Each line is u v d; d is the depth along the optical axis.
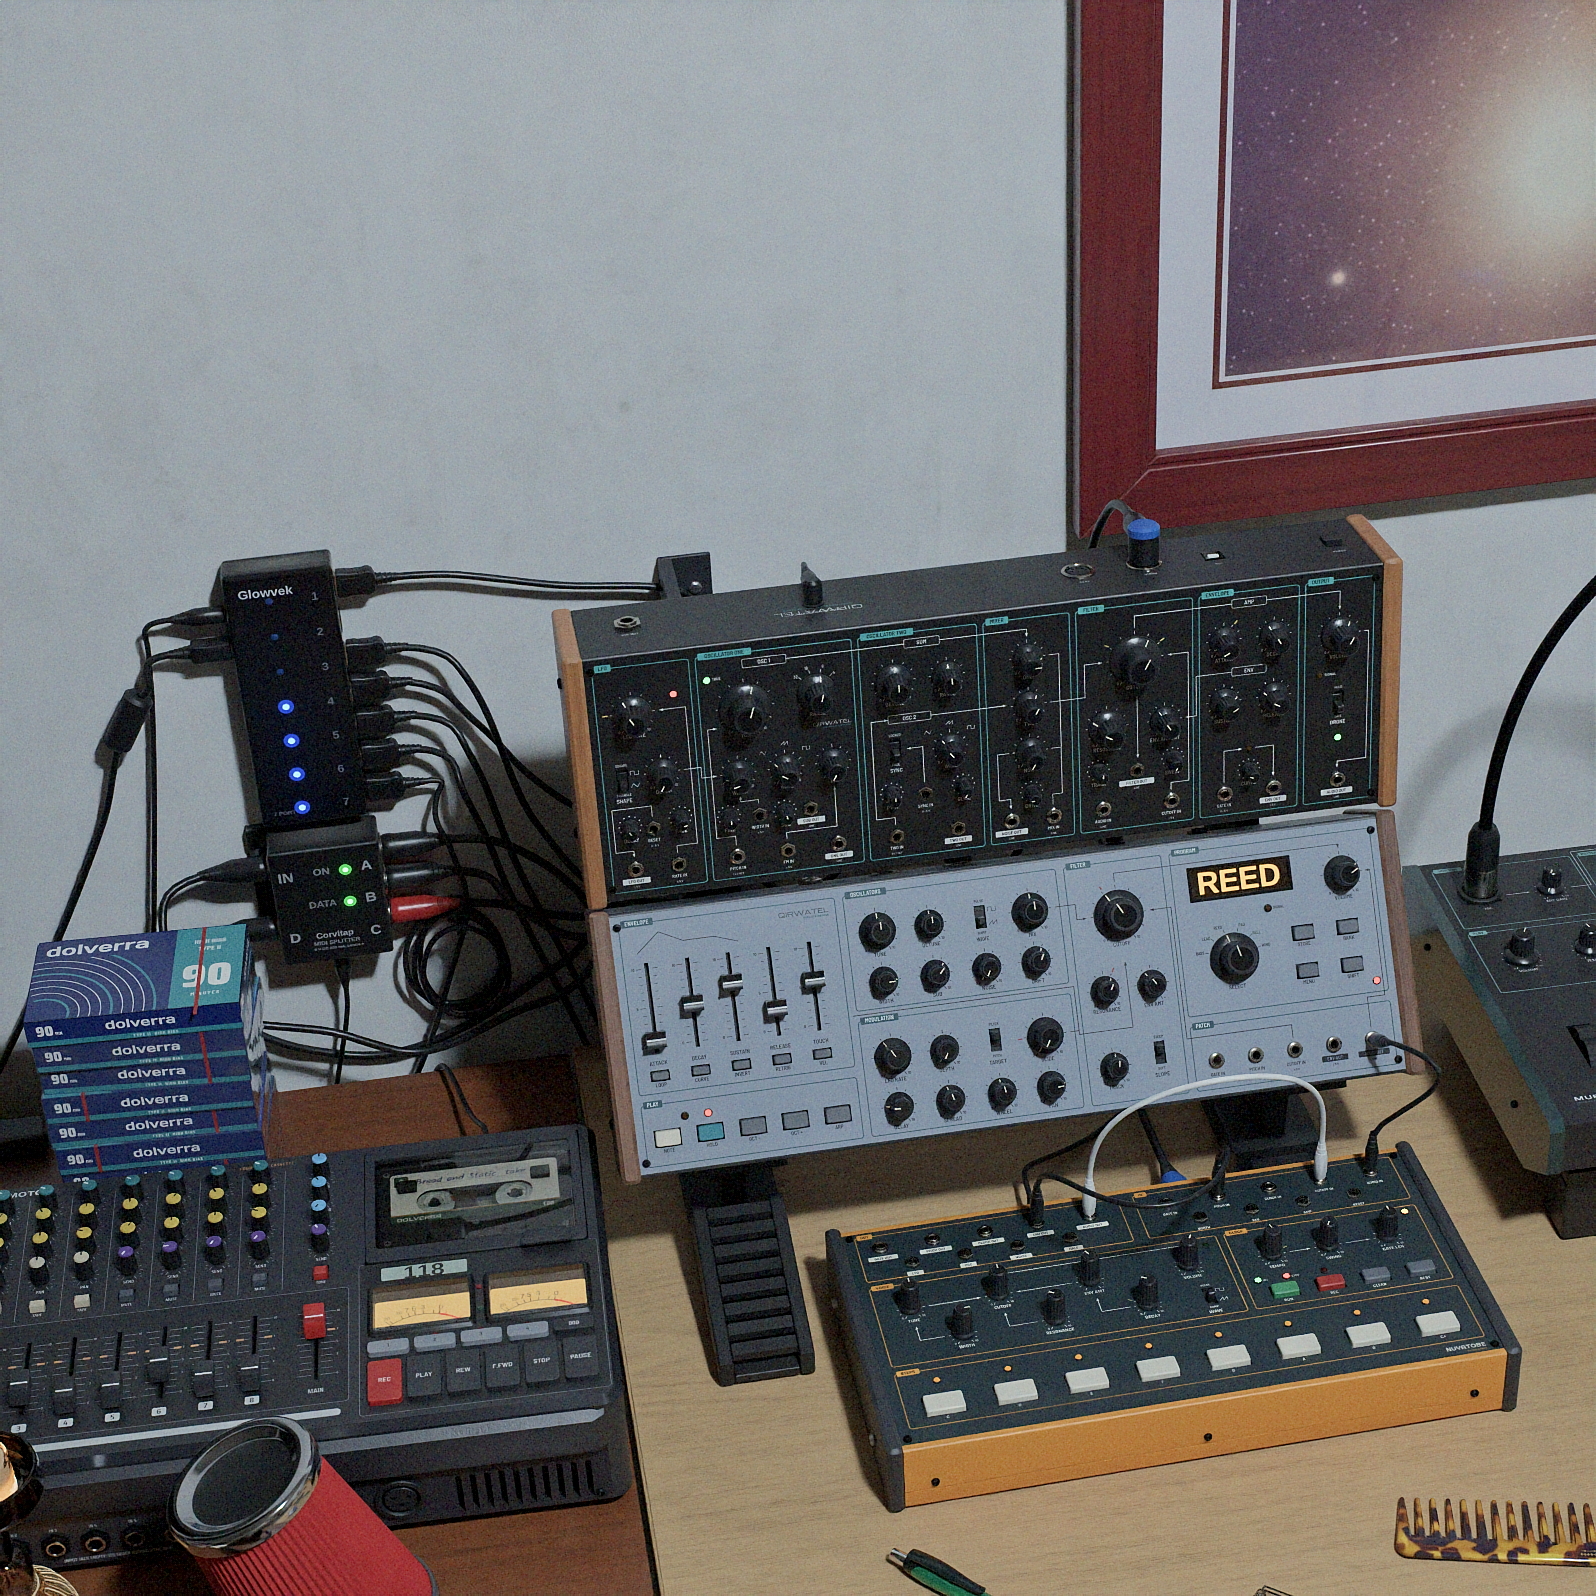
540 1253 1.555
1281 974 1.597
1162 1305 1.552
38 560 1.654
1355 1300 1.548
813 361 1.664
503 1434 1.463
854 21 1.566
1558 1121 1.565
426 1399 1.470
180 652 1.679
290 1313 1.526
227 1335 1.515
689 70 1.566
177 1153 1.636
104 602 1.674
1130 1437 1.497
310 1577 1.345
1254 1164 1.678
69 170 1.543
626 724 1.493
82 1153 1.630
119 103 1.529
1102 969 1.586
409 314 1.613
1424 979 1.752
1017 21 1.580
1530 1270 1.619
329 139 1.556
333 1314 1.524
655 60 1.561
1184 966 1.591
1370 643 1.554
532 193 1.588
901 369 1.675
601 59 1.556
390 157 1.566
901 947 1.575
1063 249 1.652
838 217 1.622
